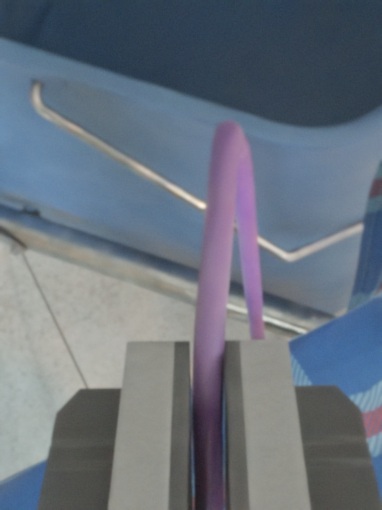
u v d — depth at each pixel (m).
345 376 0.264
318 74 0.799
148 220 0.676
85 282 0.918
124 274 0.710
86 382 0.903
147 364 0.121
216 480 0.128
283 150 0.507
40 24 0.830
